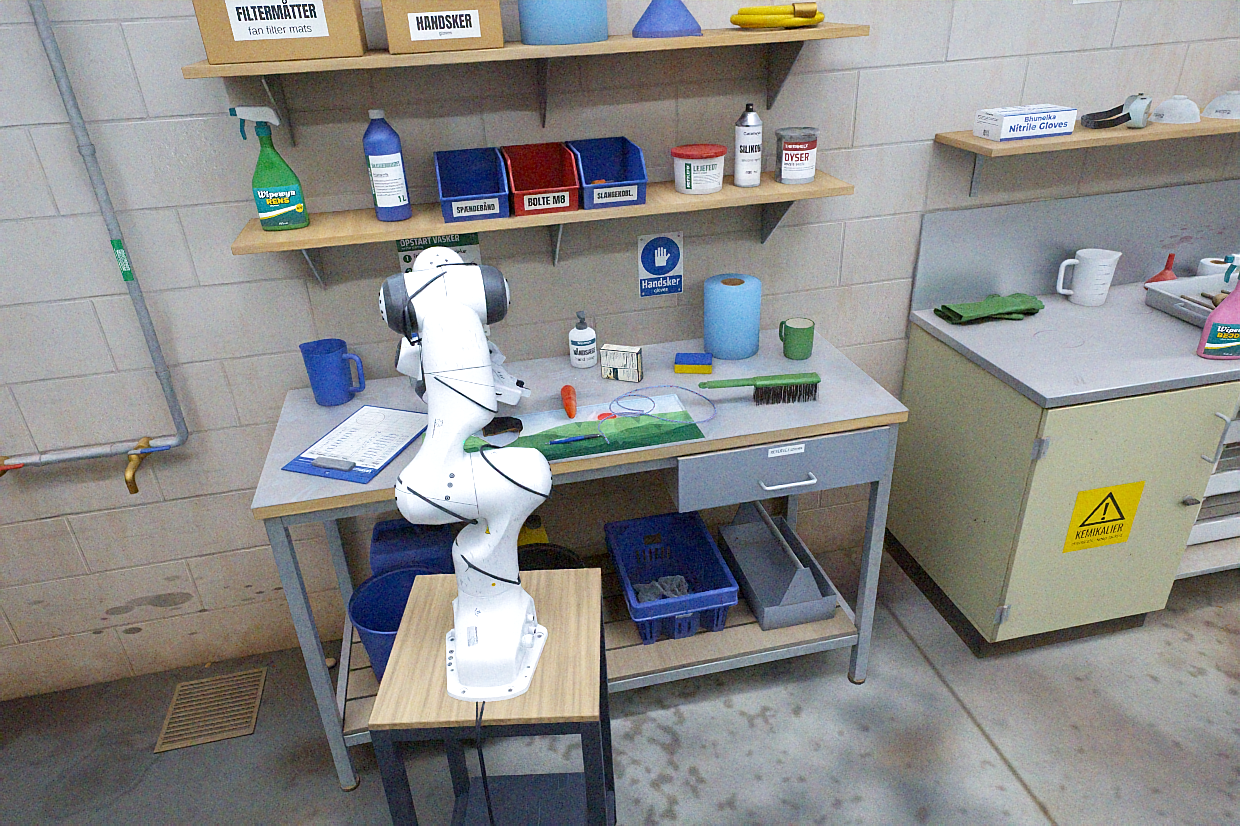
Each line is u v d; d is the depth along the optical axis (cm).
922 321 247.4
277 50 166.5
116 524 230.8
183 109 188.7
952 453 243.3
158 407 218.4
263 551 244.6
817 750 219.3
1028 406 207.4
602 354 215.8
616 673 219.7
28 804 216.3
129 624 246.0
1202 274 260.3
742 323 221.4
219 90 188.5
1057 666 241.9
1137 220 254.9
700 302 238.3
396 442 192.1
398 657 148.3
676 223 225.9
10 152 185.5
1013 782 208.6
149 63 183.4
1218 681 234.9
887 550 291.7
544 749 223.3
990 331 236.1
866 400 201.8
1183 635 251.0
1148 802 202.6
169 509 232.2
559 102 205.2
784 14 185.3
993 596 233.4
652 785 211.9
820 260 240.5
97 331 206.5
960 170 237.1
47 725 239.4
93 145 184.6
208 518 236.0
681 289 234.7
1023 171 241.6
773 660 228.3
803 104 218.6
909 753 217.3
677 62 207.0
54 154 187.4
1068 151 241.8
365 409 207.8
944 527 253.2
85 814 212.7
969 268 249.8
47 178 189.3
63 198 191.8
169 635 250.7
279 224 189.0
